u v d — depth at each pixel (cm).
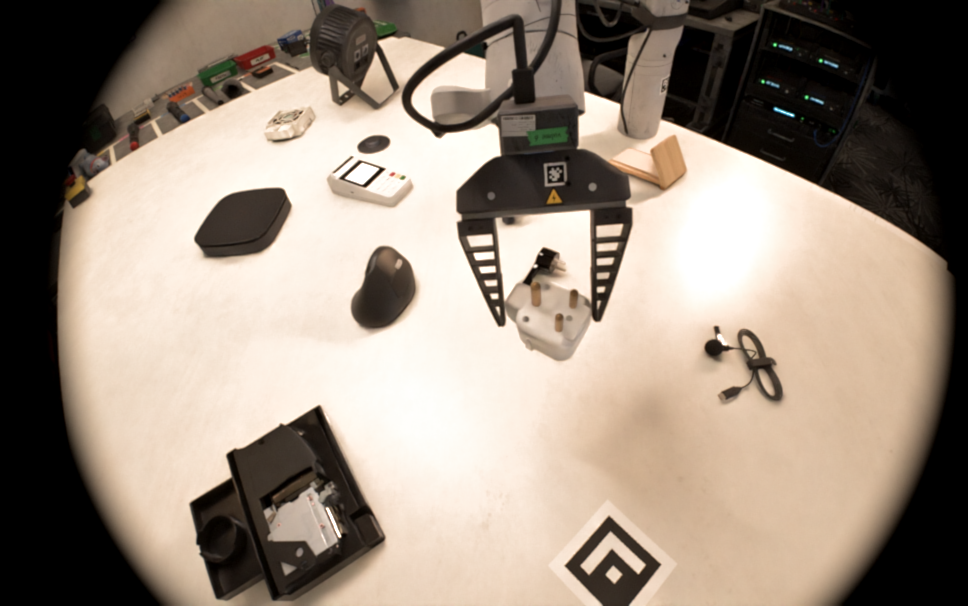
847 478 39.7
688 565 36.6
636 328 54.9
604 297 32.9
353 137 95.4
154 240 76.3
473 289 61.4
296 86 122.5
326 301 61.8
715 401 47.3
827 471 40.6
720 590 34.8
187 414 50.5
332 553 36.1
